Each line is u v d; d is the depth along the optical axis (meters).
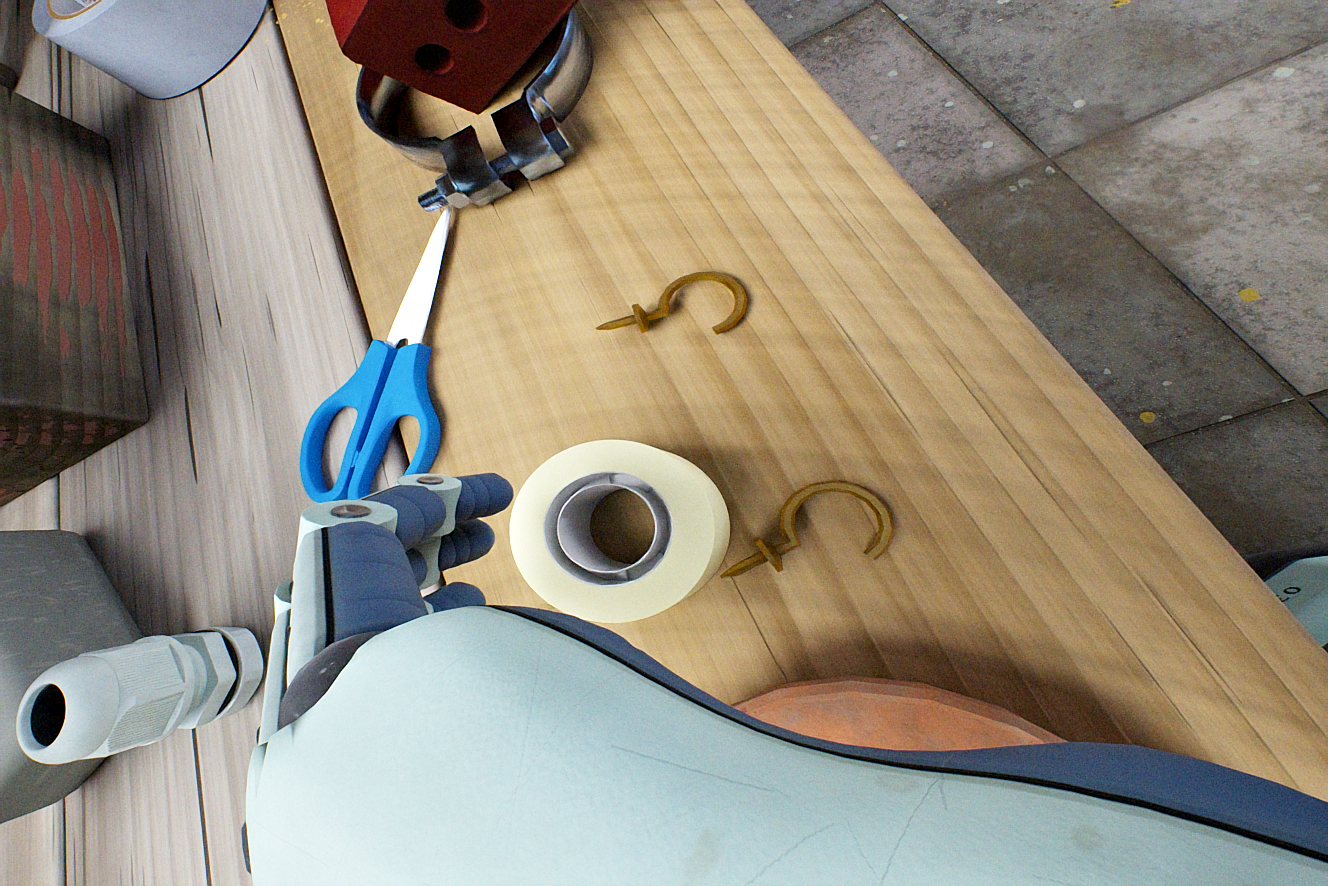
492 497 0.111
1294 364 0.772
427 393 0.188
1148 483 0.117
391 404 0.186
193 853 0.176
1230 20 0.908
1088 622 0.115
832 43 1.155
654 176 0.180
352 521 0.078
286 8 0.287
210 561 0.206
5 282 0.222
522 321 0.184
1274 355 0.782
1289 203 0.819
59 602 0.196
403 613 0.056
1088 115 0.947
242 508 0.207
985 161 0.987
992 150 0.987
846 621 0.130
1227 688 0.105
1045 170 0.948
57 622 0.189
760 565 0.139
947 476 0.130
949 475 0.130
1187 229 0.854
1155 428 0.807
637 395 0.163
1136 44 0.949
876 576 0.130
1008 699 0.116
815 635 0.131
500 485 0.114
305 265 0.230
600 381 0.168
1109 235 0.888
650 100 0.189
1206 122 0.883
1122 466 0.119
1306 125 0.836
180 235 0.268
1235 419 0.780
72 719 0.141
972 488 0.128
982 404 0.131
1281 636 0.104
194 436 0.227
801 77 0.171
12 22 0.422
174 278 0.261
